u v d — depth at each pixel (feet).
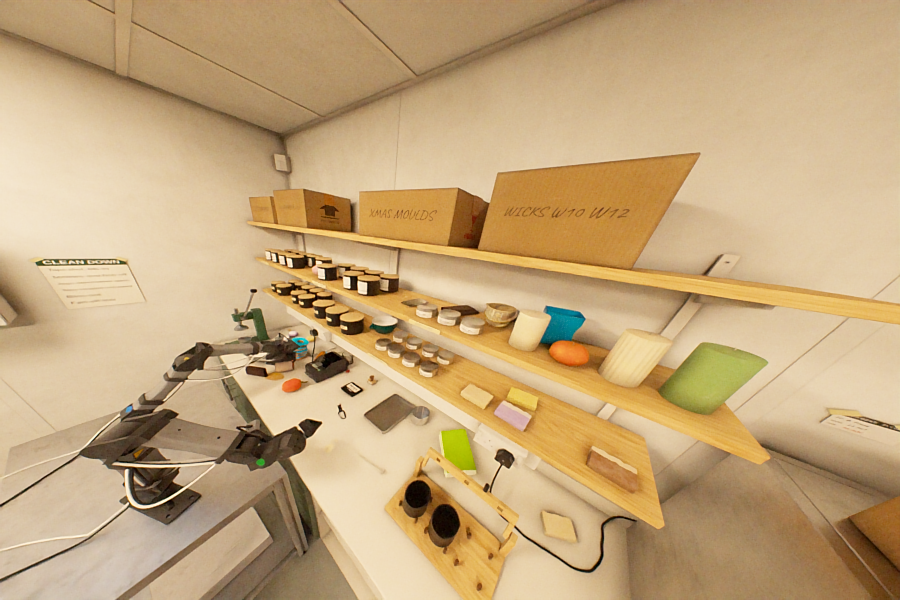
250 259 4.567
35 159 2.593
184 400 3.130
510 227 1.413
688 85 1.314
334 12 1.660
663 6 1.289
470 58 1.927
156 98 3.027
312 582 3.108
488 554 1.918
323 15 1.693
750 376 1.056
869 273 1.144
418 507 2.026
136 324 3.724
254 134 3.882
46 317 3.060
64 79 2.539
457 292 2.758
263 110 3.268
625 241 1.077
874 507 1.024
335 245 4.150
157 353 4.067
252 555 2.948
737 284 0.901
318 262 3.823
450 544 1.955
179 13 1.810
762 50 1.148
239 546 2.943
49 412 3.405
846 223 1.143
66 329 3.222
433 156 2.435
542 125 1.783
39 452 2.306
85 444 2.428
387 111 2.629
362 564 1.808
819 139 1.124
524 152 1.910
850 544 0.974
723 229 1.385
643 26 1.351
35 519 1.827
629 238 1.065
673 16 1.278
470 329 1.872
